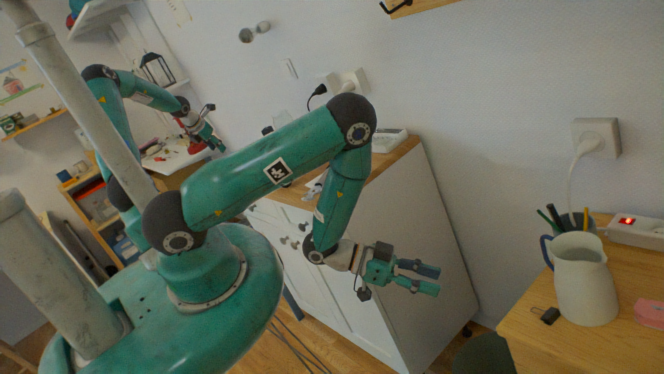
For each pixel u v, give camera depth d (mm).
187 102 1421
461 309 1583
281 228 1614
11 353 2544
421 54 1183
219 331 743
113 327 843
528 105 1028
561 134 1006
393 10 1063
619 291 829
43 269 759
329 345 1955
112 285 1048
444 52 1122
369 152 750
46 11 3172
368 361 1789
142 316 858
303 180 1415
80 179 3114
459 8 1019
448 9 1042
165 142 3483
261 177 693
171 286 766
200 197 686
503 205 1273
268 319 814
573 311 791
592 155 945
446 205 1472
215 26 1996
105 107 1094
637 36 785
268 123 2160
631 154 912
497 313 1608
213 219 702
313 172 1439
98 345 824
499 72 1036
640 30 777
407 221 1370
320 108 710
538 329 830
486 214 1349
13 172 3177
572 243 807
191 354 717
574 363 750
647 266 851
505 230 1326
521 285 1416
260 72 1923
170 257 720
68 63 778
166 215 690
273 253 908
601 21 815
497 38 990
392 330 1394
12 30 3075
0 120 2966
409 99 1316
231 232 1034
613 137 890
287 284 2014
